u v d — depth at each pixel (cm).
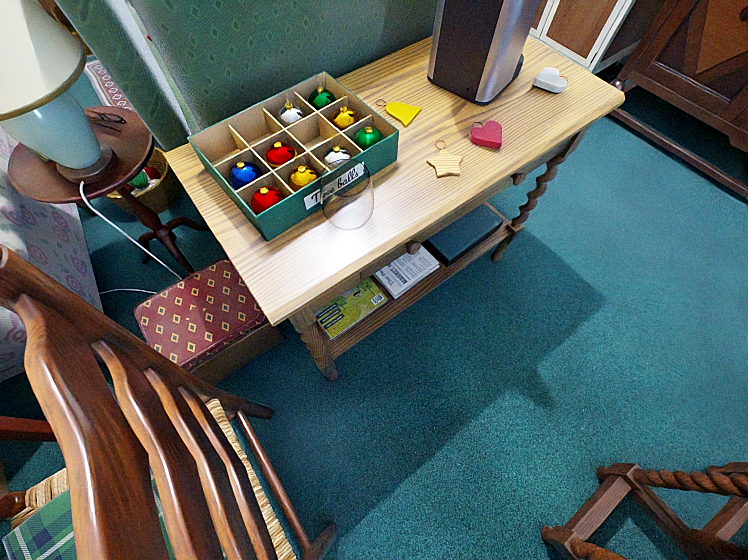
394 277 110.6
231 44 64.0
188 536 29.3
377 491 104.2
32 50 61.3
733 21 127.8
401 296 110.5
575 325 128.5
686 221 150.3
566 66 82.3
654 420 113.7
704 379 119.8
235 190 60.7
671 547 98.7
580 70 81.6
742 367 121.7
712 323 129.1
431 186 65.4
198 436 45.1
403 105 74.8
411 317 129.7
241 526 42.9
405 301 109.7
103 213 151.7
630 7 152.0
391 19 81.9
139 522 23.7
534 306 131.9
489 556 97.3
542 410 114.8
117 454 25.3
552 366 121.5
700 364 122.1
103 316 40.8
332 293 67.1
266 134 71.1
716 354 123.8
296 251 58.6
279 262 57.6
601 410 115.0
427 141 70.9
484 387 118.1
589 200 155.6
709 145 171.2
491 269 139.3
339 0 69.9
